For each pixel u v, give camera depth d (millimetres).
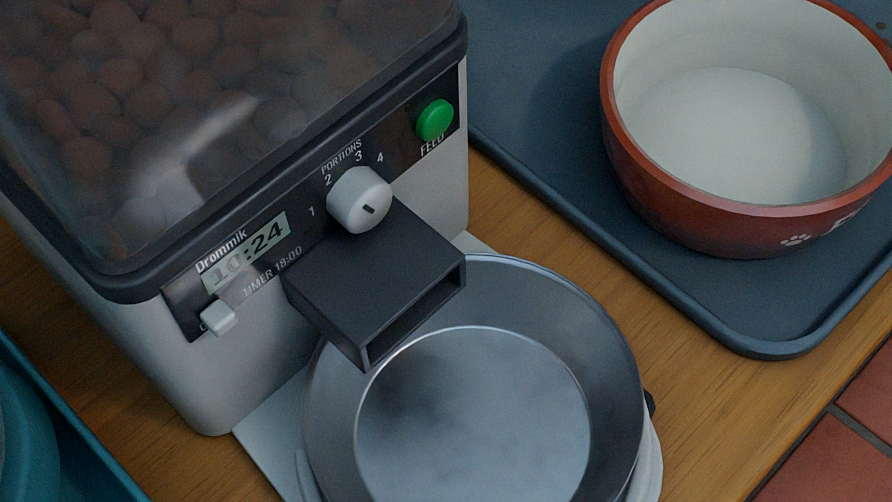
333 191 393
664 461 463
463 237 517
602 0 613
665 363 489
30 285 518
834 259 514
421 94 399
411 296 399
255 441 461
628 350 436
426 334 485
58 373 492
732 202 458
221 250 363
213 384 425
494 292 474
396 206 422
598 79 580
